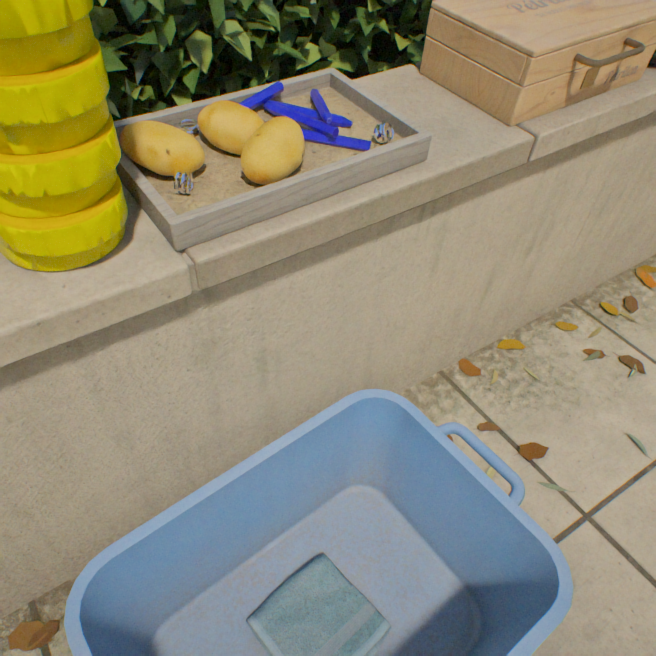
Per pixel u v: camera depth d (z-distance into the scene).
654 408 1.148
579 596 0.897
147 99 0.879
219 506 0.771
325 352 0.872
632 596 0.902
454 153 0.724
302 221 0.615
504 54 0.740
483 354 1.222
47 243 0.495
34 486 0.688
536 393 1.158
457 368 1.192
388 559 0.907
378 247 0.772
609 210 1.132
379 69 1.123
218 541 0.815
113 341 0.608
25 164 0.445
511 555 0.776
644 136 1.007
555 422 1.112
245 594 0.862
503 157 0.749
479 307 1.086
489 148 0.735
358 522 0.945
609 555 0.943
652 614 0.886
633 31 0.792
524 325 1.283
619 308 1.339
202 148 0.675
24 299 0.515
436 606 0.864
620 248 1.306
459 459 0.796
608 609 0.887
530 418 1.115
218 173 0.642
